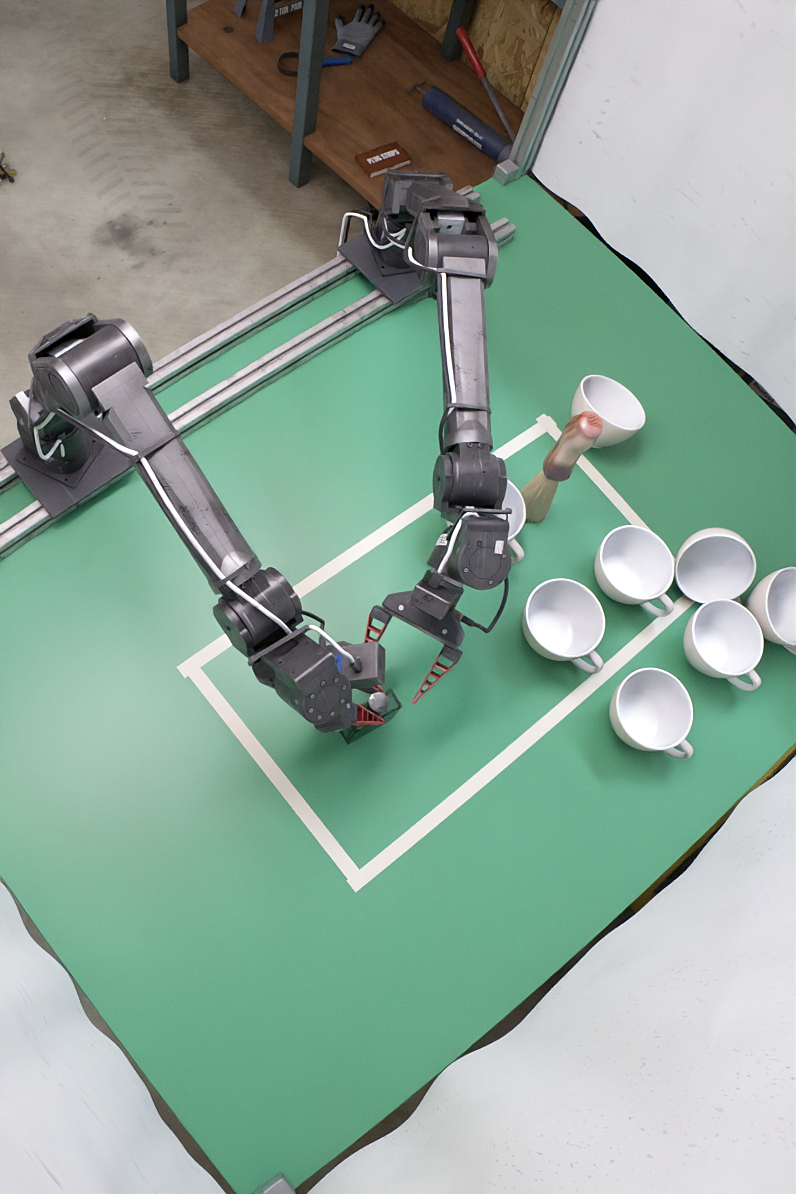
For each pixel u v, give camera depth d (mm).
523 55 1977
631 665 1098
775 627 1105
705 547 1106
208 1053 982
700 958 756
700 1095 558
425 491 1150
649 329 1226
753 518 1154
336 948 1012
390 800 1053
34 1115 585
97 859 1031
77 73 2293
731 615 1073
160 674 1085
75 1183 553
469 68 2096
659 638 1108
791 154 947
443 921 1020
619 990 834
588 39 1065
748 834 948
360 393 1185
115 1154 680
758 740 1078
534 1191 590
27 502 1138
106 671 1085
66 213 2161
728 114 986
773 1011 578
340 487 1149
